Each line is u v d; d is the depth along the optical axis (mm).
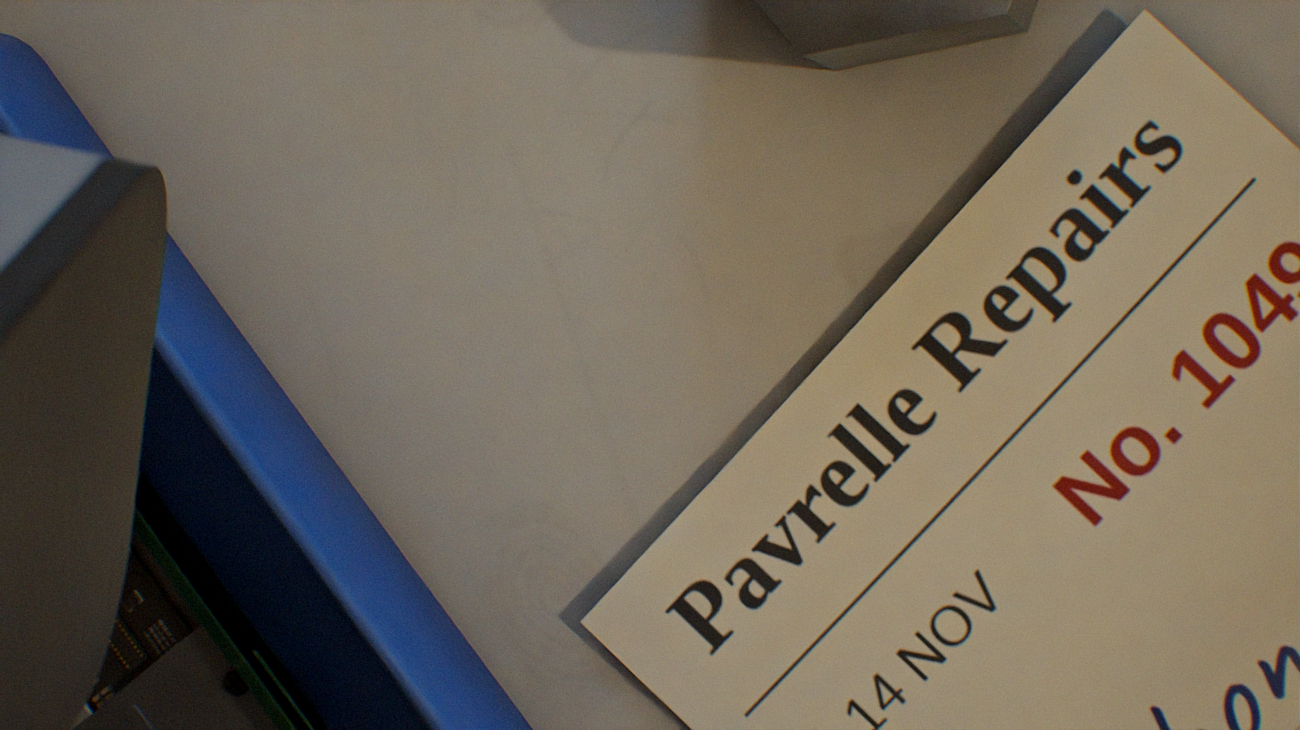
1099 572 215
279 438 222
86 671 92
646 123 225
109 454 89
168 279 225
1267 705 210
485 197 229
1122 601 214
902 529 219
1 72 225
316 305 234
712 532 223
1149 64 210
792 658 222
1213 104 209
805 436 220
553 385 228
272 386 229
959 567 218
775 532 222
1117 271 213
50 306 76
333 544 216
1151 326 212
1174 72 210
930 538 218
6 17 241
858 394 219
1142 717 214
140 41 238
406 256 231
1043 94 215
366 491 233
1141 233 212
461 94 229
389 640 212
